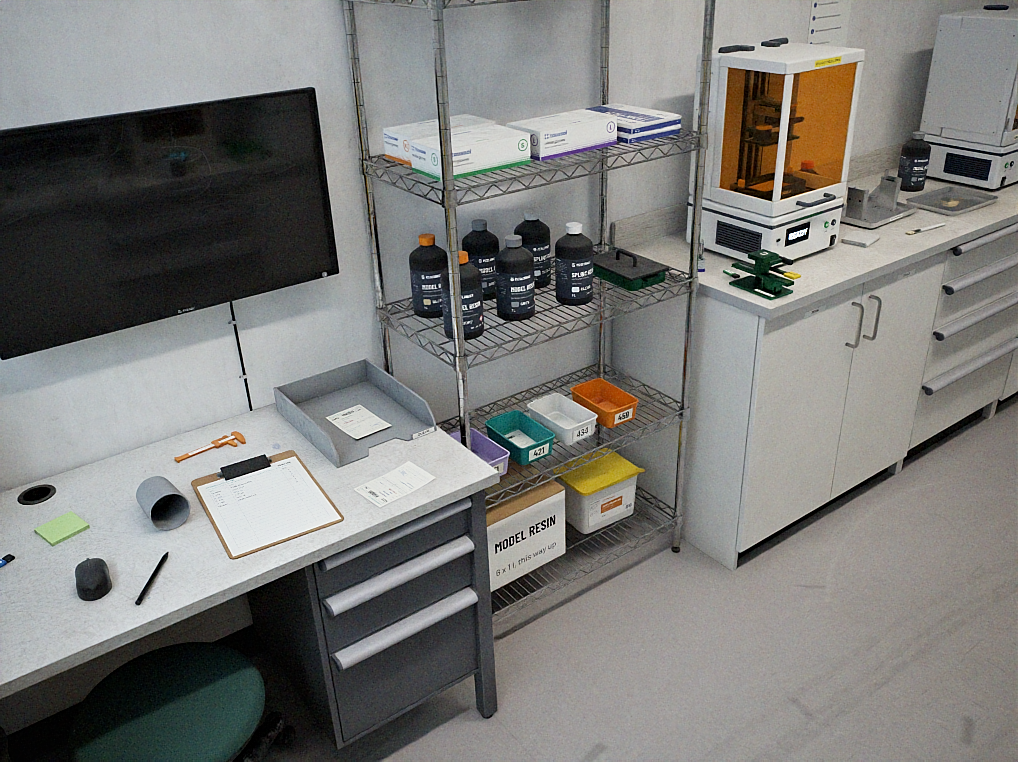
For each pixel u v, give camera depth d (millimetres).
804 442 2667
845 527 2901
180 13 1793
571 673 2382
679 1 2552
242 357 2131
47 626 1534
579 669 2394
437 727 2238
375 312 2319
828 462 2797
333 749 2189
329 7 1966
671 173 2781
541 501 2462
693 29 2621
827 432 2727
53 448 1952
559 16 2329
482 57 2237
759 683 2330
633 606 2604
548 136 2010
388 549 1865
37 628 1531
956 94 3120
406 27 2089
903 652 2409
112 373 1970
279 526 1761
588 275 2221
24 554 1715
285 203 1974
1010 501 2996
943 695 2274
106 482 1930
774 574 2708
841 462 2848
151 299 1874
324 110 2043
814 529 2897
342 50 2018
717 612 2570
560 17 2332
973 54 3034
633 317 2748
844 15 2997
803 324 2439
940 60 3130
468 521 1974
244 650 2451
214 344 2087
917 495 3044
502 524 2398
